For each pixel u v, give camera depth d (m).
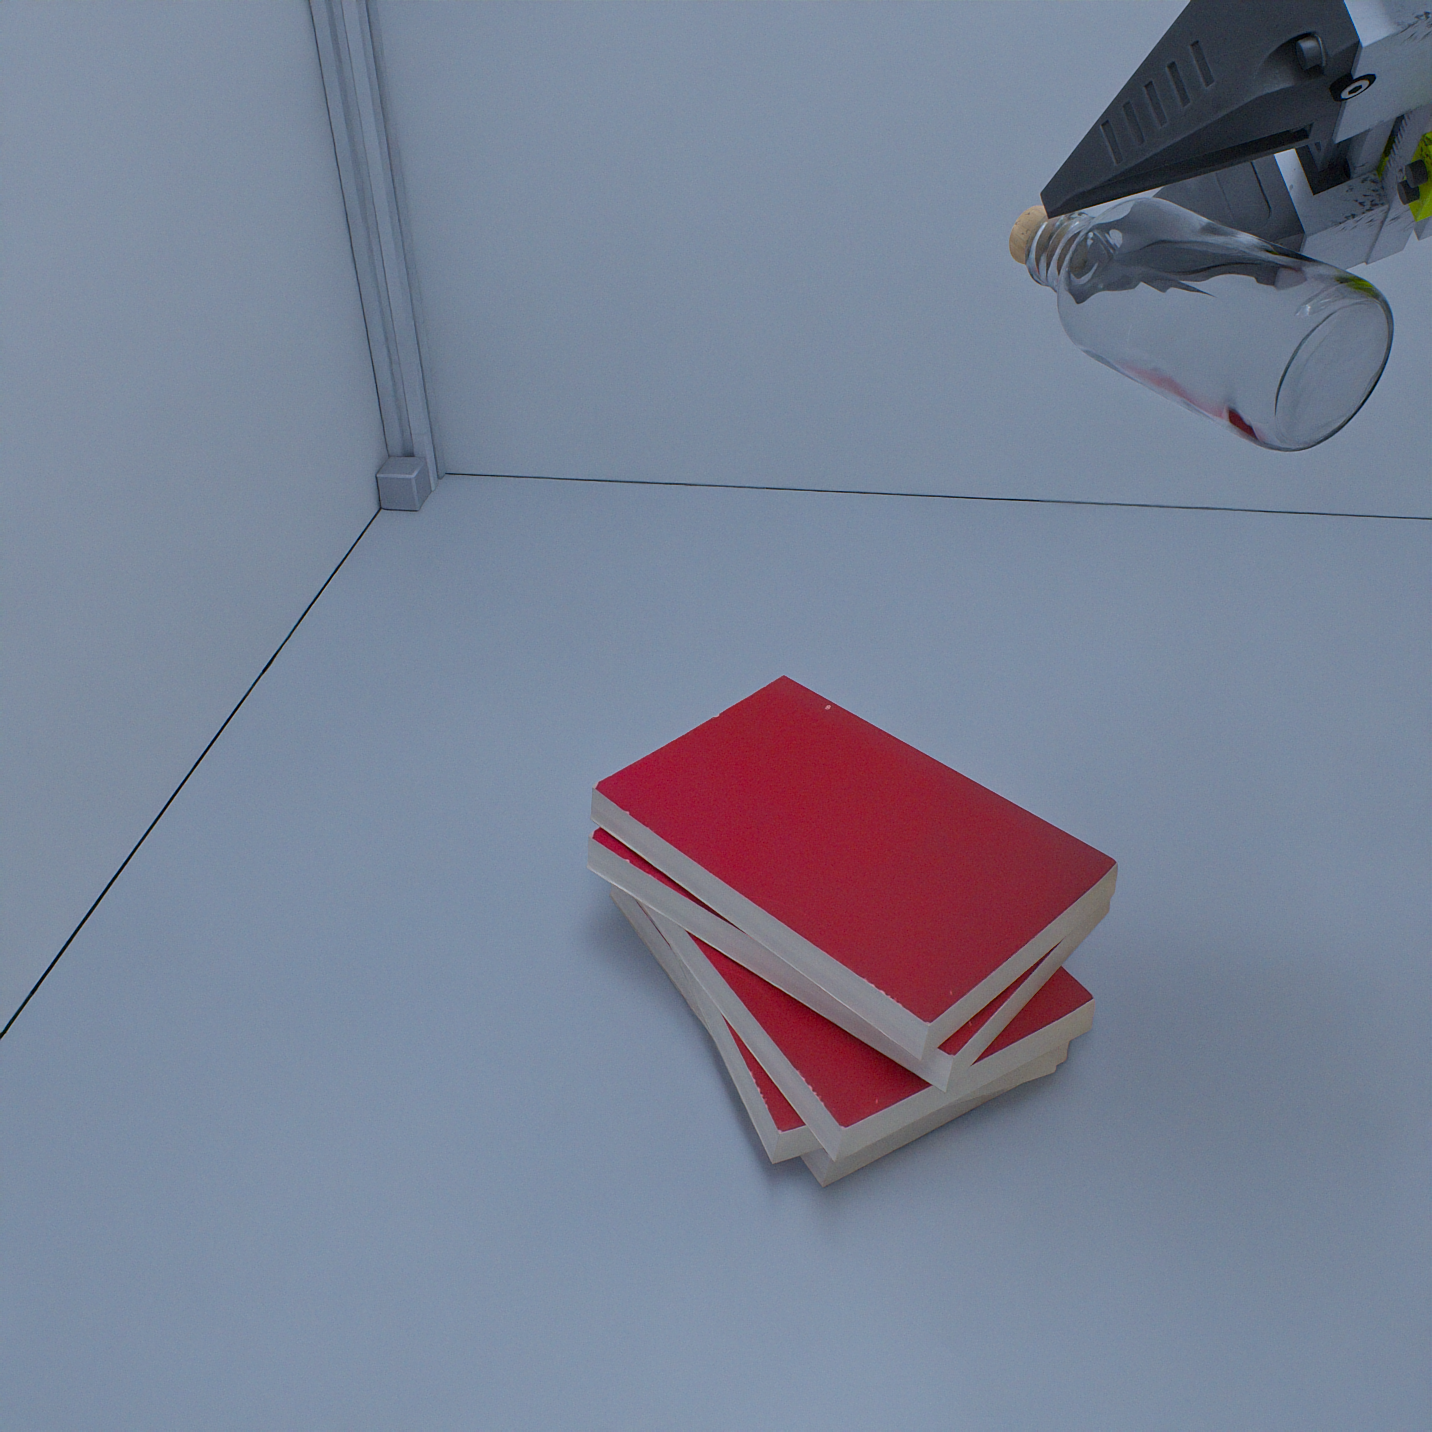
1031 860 0.513
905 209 0.825
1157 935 0.593
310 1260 0.473
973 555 0.866
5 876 0.554
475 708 0.739
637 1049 0.546
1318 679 0.748
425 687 0.756
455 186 0.853
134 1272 0.470
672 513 0.919
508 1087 0.532
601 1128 0.516
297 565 0.808
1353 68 0.267
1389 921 0.597
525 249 0.871
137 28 0.607
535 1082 0.534
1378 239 0.365
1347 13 0.258
